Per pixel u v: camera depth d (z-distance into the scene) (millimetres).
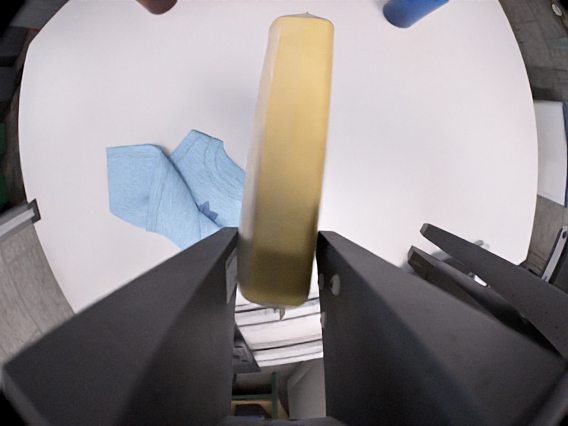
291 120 78
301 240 79
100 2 207
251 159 80
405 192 387
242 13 278
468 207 406
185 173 351
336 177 373
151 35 272
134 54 279
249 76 316
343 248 72
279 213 79
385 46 307
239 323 403
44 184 326
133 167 338
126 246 387
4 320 167
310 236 80
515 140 364
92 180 341
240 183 364
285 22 77
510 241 450
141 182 344
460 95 334
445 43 299
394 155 366
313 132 78
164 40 279
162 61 293
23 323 258
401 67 319
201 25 279
